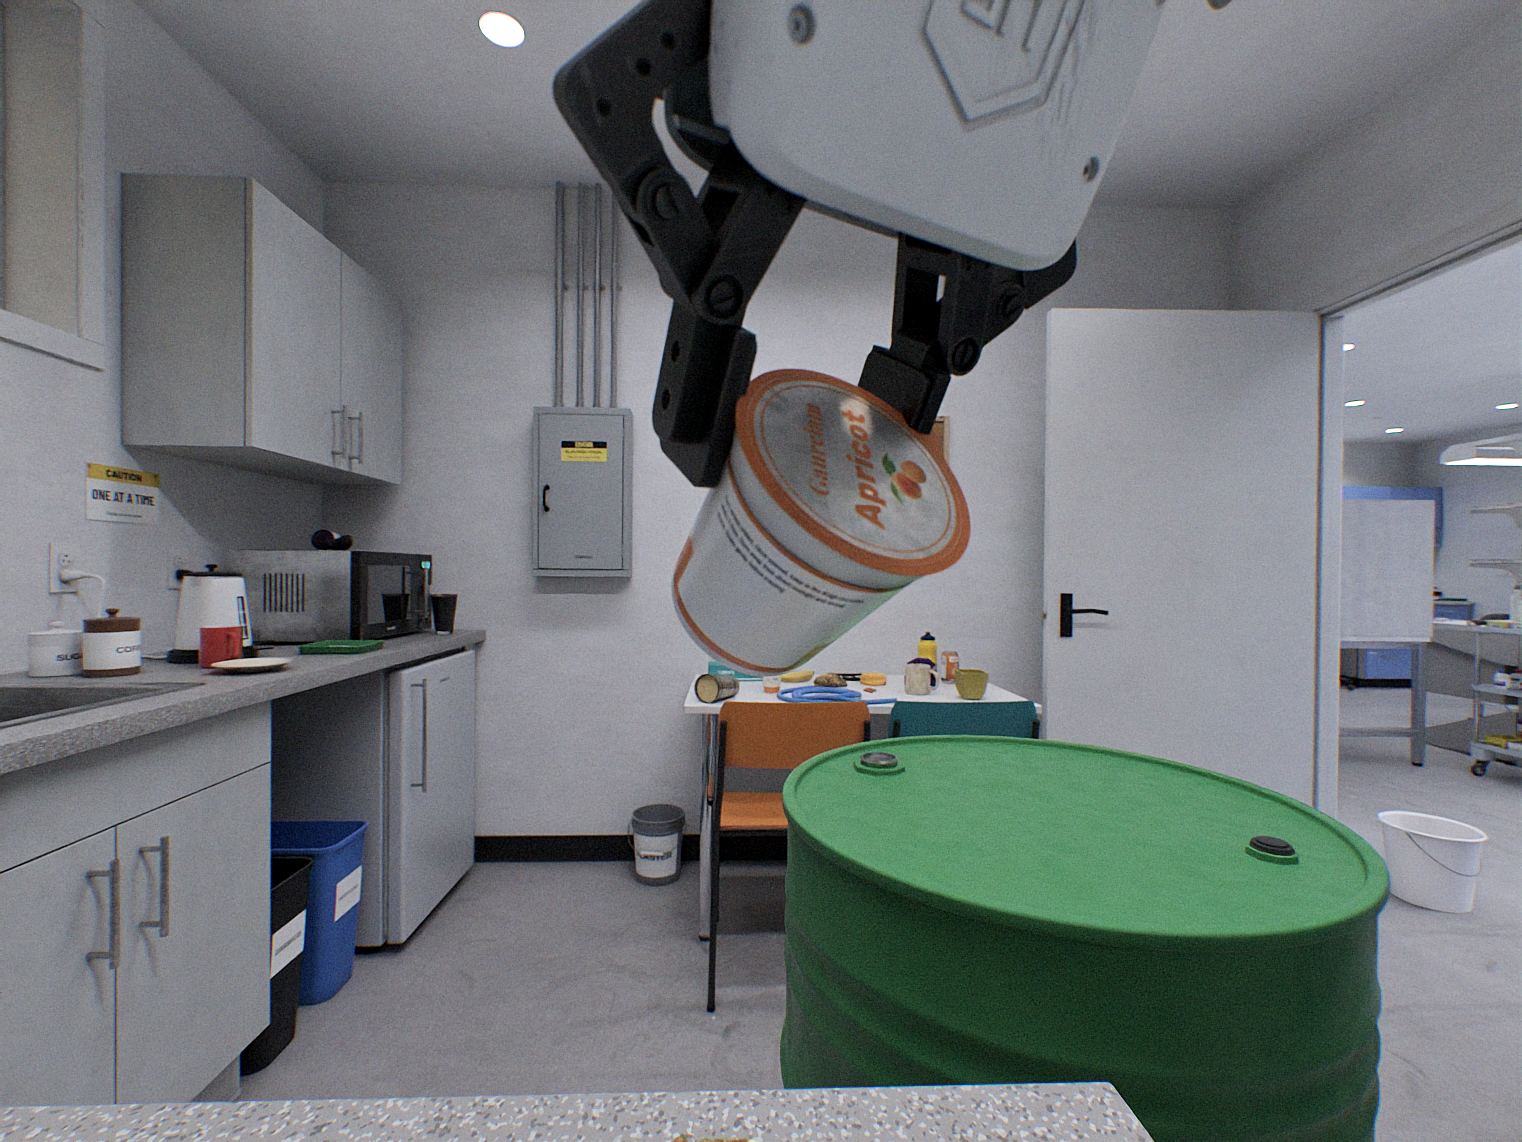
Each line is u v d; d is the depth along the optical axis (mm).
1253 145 2336
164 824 1194
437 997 1810
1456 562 7104
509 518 2641
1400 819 2538
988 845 663
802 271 2680
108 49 1709
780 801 2098
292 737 1971
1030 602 2728
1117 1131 287
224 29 1870
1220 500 2331
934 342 189
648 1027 1698
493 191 2629
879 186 138
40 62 1622
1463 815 3261
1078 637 2332
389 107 2181
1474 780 3825
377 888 1985
